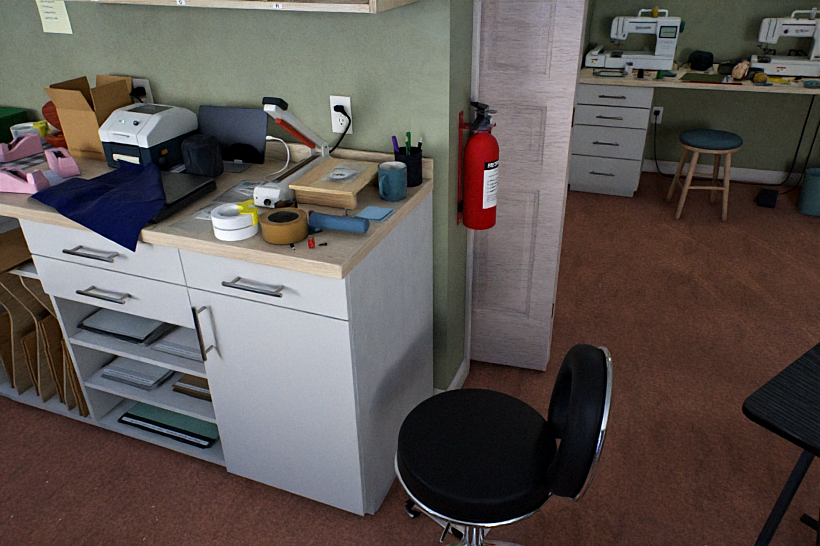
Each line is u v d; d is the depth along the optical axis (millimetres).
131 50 2138
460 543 1686
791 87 3419
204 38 2007
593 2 4131
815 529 1750
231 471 1982
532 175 2127
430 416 1570
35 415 2358
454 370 2353
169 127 1970
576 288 3080
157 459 2145
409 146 1837
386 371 1804
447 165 1883
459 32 1775
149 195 1690
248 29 1932
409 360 1980
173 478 2069
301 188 1688
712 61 3832
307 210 1693
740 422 2246
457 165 1965
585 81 3785
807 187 3720
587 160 4019
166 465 2120
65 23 2190
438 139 1856
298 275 1501
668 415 2281
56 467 2128
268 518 1920
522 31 1928
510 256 2295
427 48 1746
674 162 4400
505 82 2010
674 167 4407
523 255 2279
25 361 2321
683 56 4095
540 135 2062
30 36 2280
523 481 1387
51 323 2122
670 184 4261
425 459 1446
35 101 2419
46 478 2087
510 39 1948
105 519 1936
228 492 2012
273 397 1741
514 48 1957
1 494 2035
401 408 1984
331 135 1989
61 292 1891
